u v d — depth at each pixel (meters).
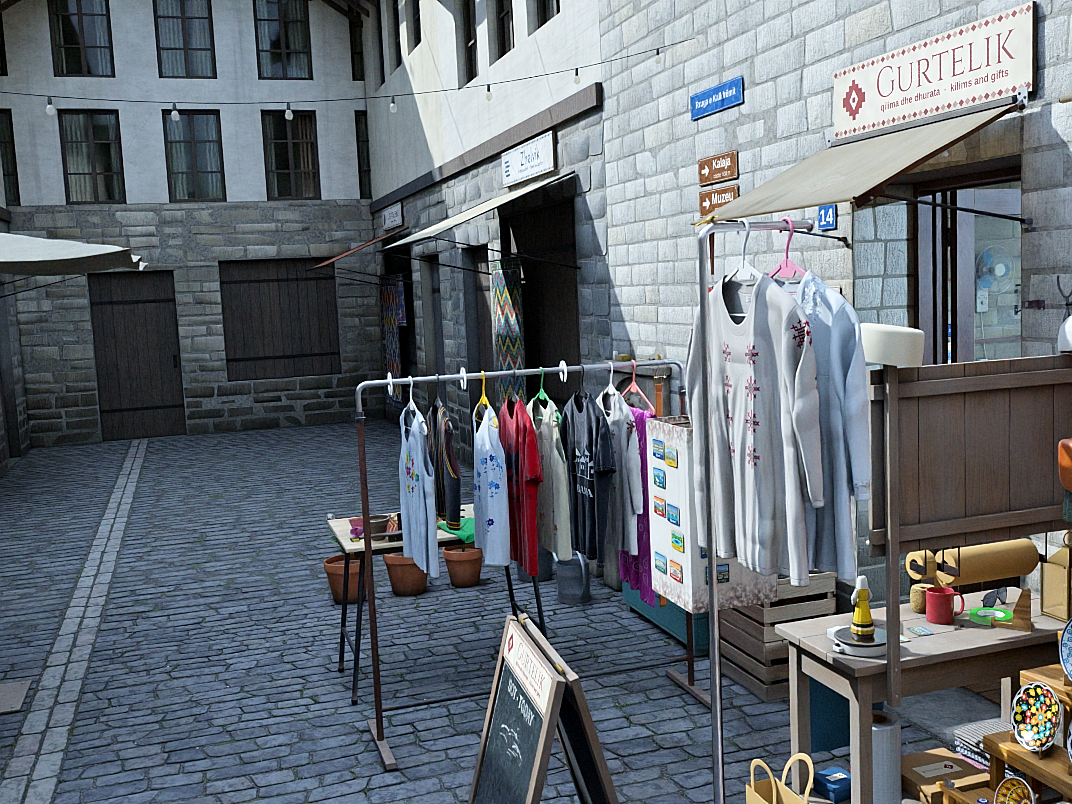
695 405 2.584
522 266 9.031
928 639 3.134
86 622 6.256
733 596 2.871
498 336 9.320
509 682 2.962
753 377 2.327
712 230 2.332
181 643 5.792
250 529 8.584
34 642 5.926
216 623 6.117
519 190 8.522
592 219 7.208
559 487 4.255
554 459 4.262
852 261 4.464
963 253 4.539
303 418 15.264
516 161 8.588
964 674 3.102
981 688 4.648
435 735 4.432
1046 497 3.104
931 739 4.183
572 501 4.599
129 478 11.389
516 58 8.512
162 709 4.860
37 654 5.719
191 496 10.182
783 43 4.825
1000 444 3.035
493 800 2.896
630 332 6.749
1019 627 3.171
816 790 3.336
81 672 5.404
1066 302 3.341
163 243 14.470
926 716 4.390
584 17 7.073
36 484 11.299
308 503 9.546
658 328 6.341
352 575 6.318
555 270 8.236
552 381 8.513
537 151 8.074
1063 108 3.340
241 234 14.774
